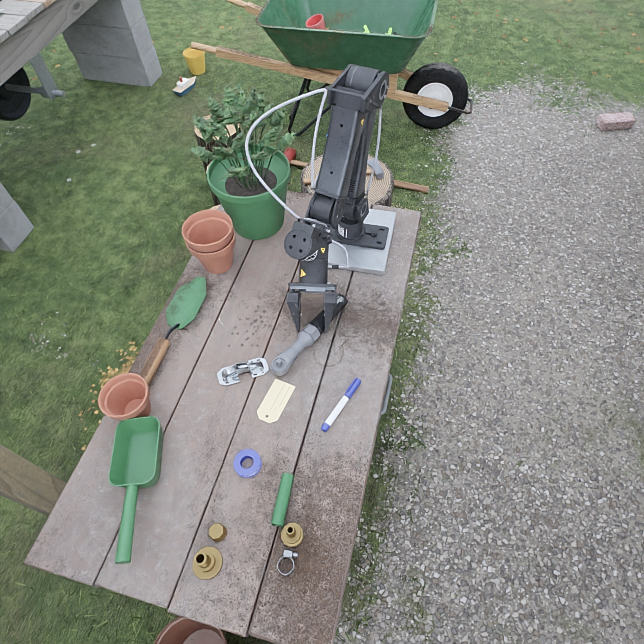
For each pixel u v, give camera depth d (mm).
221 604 786
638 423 1826
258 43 3579
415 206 2538
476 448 1791
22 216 2446
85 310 2212
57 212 2596
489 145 2811
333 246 1204
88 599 1550
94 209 2604
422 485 1720
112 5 2871
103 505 881
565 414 1855
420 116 2851
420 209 2524
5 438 1872
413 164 2730
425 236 2413
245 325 1099
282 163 1188
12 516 1702
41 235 2500
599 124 2859
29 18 2198
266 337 1078
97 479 909
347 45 2361
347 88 892
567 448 1780
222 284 1169
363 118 917
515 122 2923
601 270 2253
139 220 2544
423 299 2190
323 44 2385
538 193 2565
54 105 3197
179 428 962
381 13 2710
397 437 1824
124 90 3275
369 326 1085
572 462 1750
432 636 1464
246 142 915
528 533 1620
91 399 1956
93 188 2704
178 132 2981
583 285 2207
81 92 3278
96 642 1483
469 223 2455
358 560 1589
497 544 1604
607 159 2706
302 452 925
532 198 2545
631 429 1813
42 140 2978
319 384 1014
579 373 1953
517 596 1517
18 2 2258
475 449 1789
